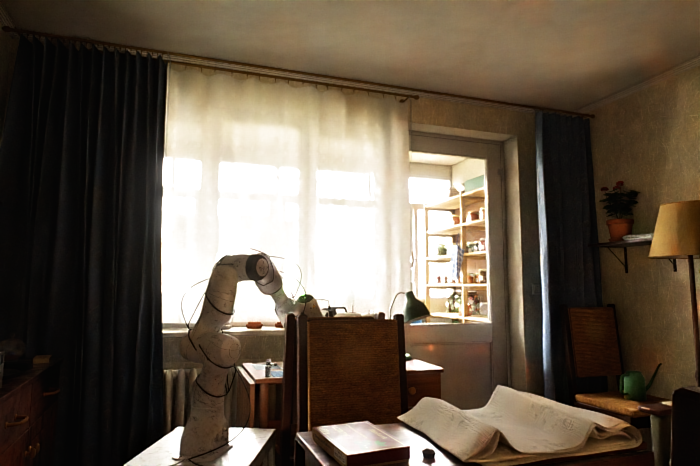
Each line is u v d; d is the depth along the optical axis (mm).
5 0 2386
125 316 2453
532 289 3605
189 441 1615
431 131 3625
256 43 2799
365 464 1047
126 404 2447
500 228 3778
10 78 2645
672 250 2645
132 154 2531
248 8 2447
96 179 2458
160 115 2651
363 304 3018
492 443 1105
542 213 3364
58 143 2507
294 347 2041
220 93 3009
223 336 1715
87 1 2392
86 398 2341
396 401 1930
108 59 2581
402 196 3531
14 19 2556
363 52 2901
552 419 1259
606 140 3581
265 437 1839
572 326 3187
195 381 1719
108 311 2420
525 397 1393
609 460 1164
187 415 2609
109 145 2578
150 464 1556
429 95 3481
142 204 2593
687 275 2973
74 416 2360
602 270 3565
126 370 2443
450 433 1216
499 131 3666
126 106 2557
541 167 3388
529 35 2699
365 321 1960
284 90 3147
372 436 1160
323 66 3088
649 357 3186
